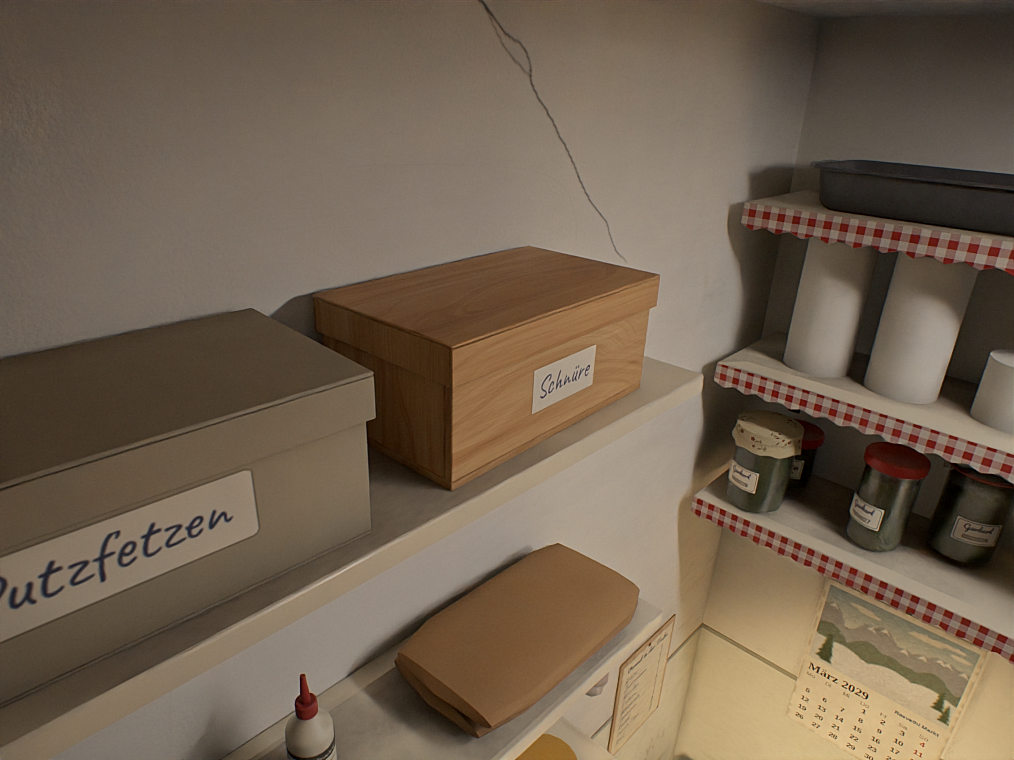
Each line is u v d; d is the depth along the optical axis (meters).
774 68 1.085
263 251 0.545
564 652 0.756
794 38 1.105
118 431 0.340
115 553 0.345
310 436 0.403
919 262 0.992
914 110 1.103
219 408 0.368
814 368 1.147
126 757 0.593
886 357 1.064
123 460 0.328
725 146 1.045
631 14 0.786
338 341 0.570
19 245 0.421
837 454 1.351
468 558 0.881
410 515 0.492
